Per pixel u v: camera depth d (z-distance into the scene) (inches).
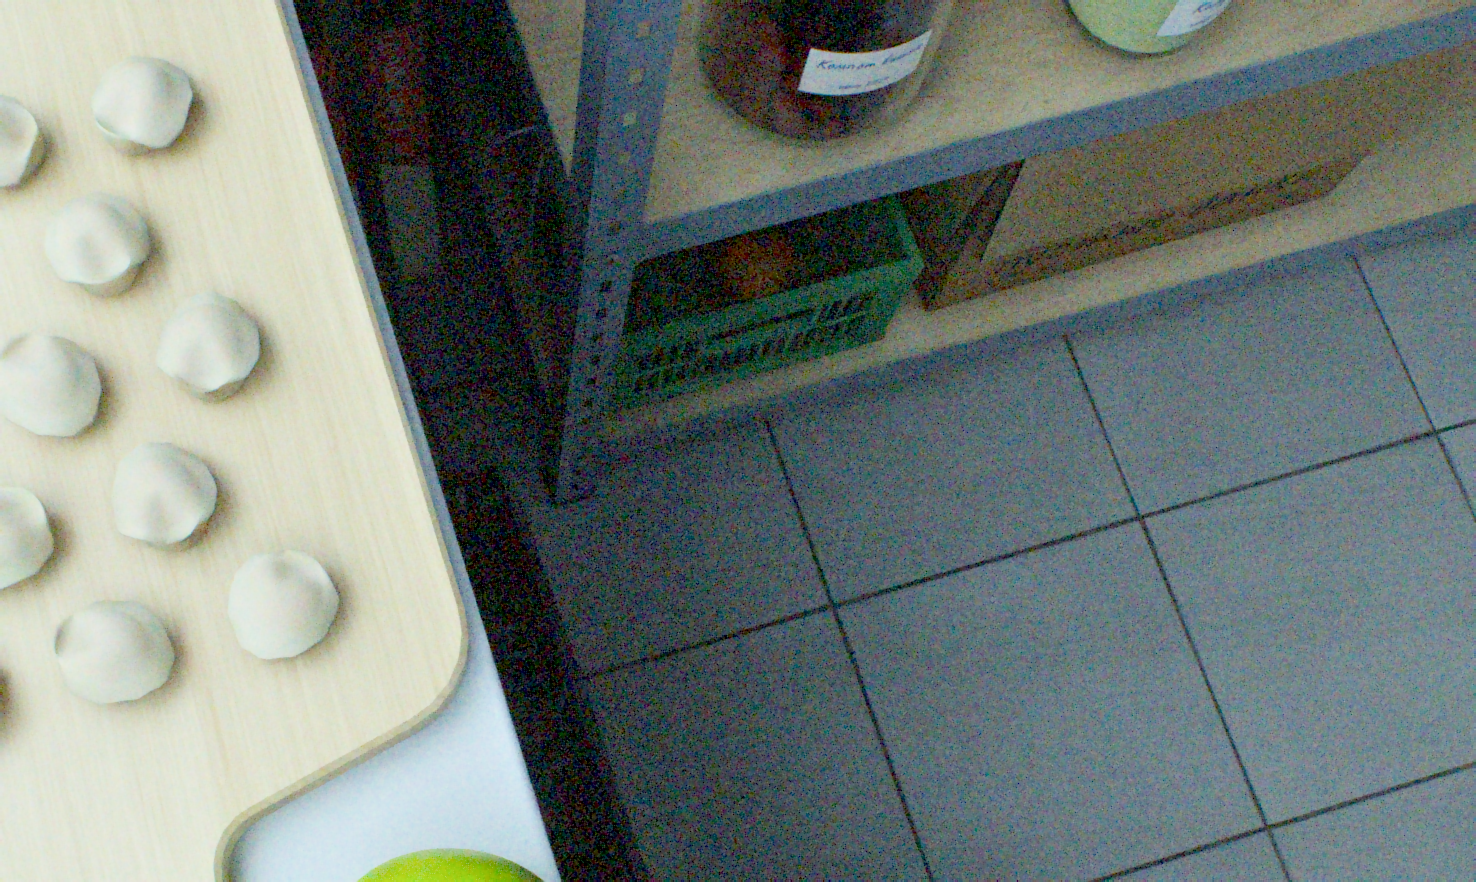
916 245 49.86
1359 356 60.90
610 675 57.23
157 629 17.78
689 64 40.93
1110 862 56.02
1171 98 41.60
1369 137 51.10
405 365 59.92
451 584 18.41
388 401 18.92
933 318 55.71
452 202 61.59
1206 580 58.60
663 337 49.06
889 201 50.20
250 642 17.79
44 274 19.21
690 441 59.44
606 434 54.39
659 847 55.79
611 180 36.76
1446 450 60.09
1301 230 56.86
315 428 18.82
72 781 17.75
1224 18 41.62
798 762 56.62
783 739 56.80
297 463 18.71
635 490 58.93
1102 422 60.09
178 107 19.34
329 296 19.23
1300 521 59.24
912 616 58.01
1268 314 61.24
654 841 55.83
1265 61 41.25
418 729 18.42
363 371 19.01
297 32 20.84
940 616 58.03
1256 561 58.82
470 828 18.35
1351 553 58.98
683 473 59.13
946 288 54.00
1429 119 58.07
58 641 17.65
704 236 41.25
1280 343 60.96
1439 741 57.34
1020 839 56.14
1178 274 56.34
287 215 19.48
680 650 57.60
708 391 54.86
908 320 55.67
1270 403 60.36
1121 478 59.52
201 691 18.03
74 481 18.59
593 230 38.86
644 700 57.04
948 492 59.19
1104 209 50.00
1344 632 58.23
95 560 18.37
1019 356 60.58
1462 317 61.41
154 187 19.53
